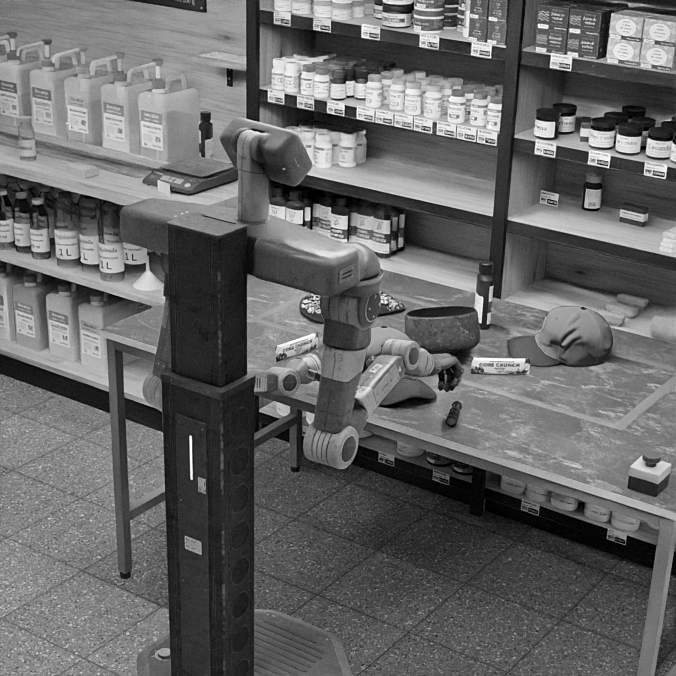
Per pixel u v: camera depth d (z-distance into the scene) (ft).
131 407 16.225
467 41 12.751
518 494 14.324
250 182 8.941
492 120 12.954
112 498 14.621
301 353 11.791
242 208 9.038
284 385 10.504
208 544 9.516
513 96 12.597
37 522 14.117
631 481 9.753
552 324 11.694
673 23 11.658
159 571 13.359
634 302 13.467
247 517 9.598
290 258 8.622
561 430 10.610
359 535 14.108
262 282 13.333
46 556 13.533
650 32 11.800
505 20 12.514
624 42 11.956
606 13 12.063
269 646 10.891
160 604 12.845
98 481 14.948
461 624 12.722
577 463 10.119
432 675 12.000
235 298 8.858
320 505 14.642
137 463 15.355
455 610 12.928
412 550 13.878
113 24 16.429
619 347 12.163
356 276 8.742
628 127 12.240
